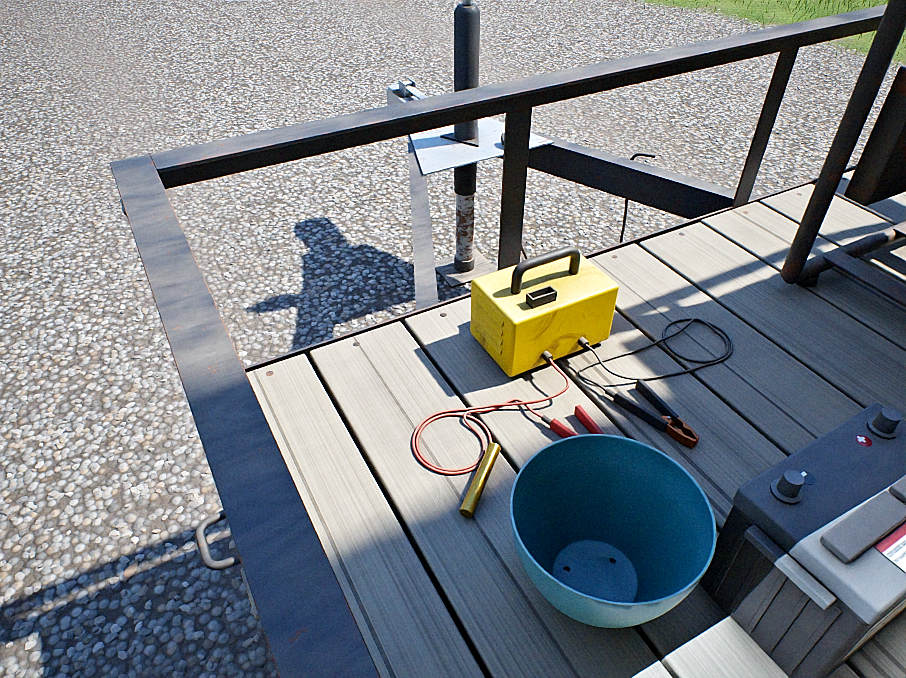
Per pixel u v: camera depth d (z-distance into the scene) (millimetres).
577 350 916
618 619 544
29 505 1247
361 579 672
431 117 816
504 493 751
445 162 1480
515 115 875
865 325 981
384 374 899
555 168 1592
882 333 962
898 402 856
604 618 546
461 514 723
